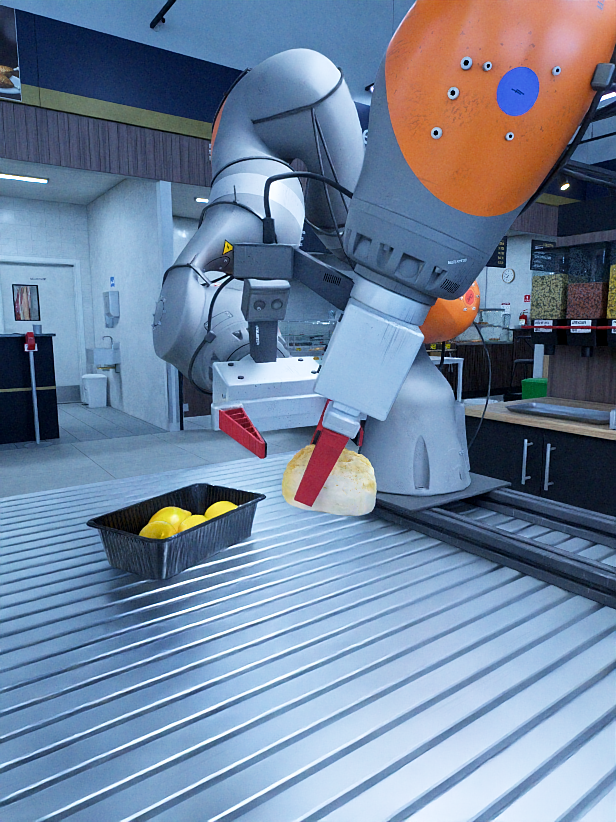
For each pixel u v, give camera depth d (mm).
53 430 6210
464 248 359
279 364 594
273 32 6691
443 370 9035
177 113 6138
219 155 824
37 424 5828
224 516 883
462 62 309
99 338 8778
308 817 430
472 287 1022
